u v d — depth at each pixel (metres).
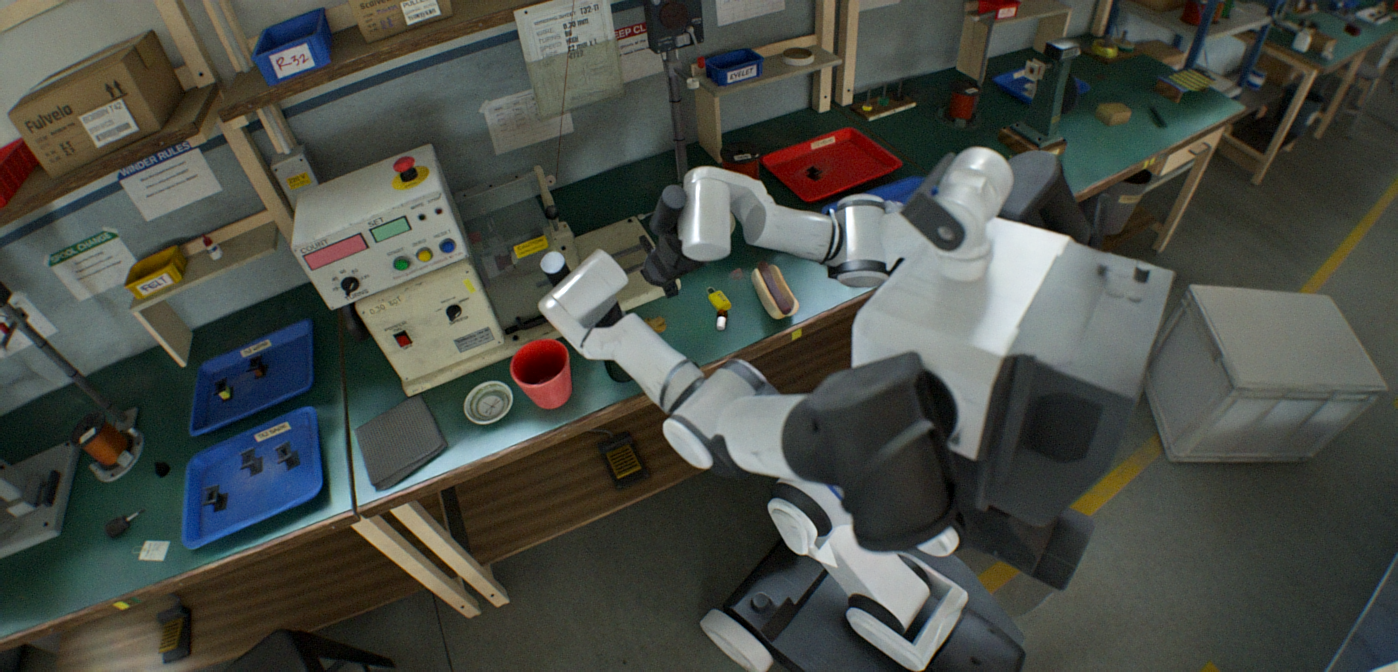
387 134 1.311
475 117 1.390
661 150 1.697
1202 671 1.159
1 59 0.787
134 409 1.134
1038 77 1.397
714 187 0.823
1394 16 2.634
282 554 1.511
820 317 1.203
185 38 0.927
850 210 0.901
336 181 0.990
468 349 1.141
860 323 0.628
